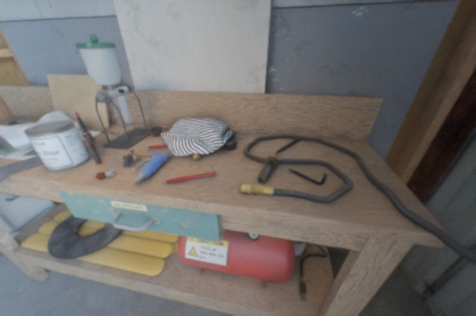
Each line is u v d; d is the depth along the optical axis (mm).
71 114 871
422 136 804
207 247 747
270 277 716
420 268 1029
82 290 1079
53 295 1059
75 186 513
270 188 449
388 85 718
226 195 462
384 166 562
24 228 1172
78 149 572
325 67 728
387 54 671
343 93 762
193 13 683
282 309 741
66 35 866
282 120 730
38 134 495
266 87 809
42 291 1077
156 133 757
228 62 738
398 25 626
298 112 702
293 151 648
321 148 664
